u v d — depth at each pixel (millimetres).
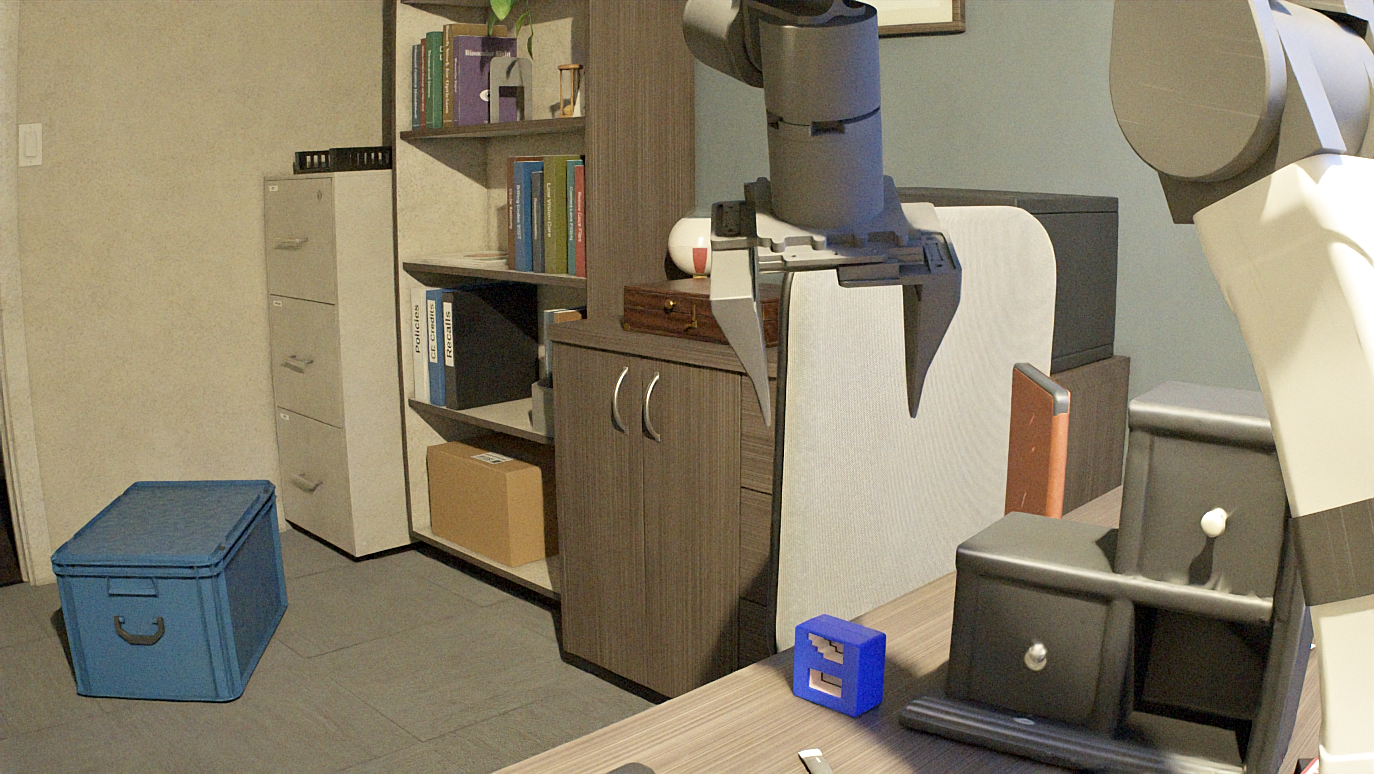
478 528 2858
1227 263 316
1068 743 608
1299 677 565
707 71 2466
